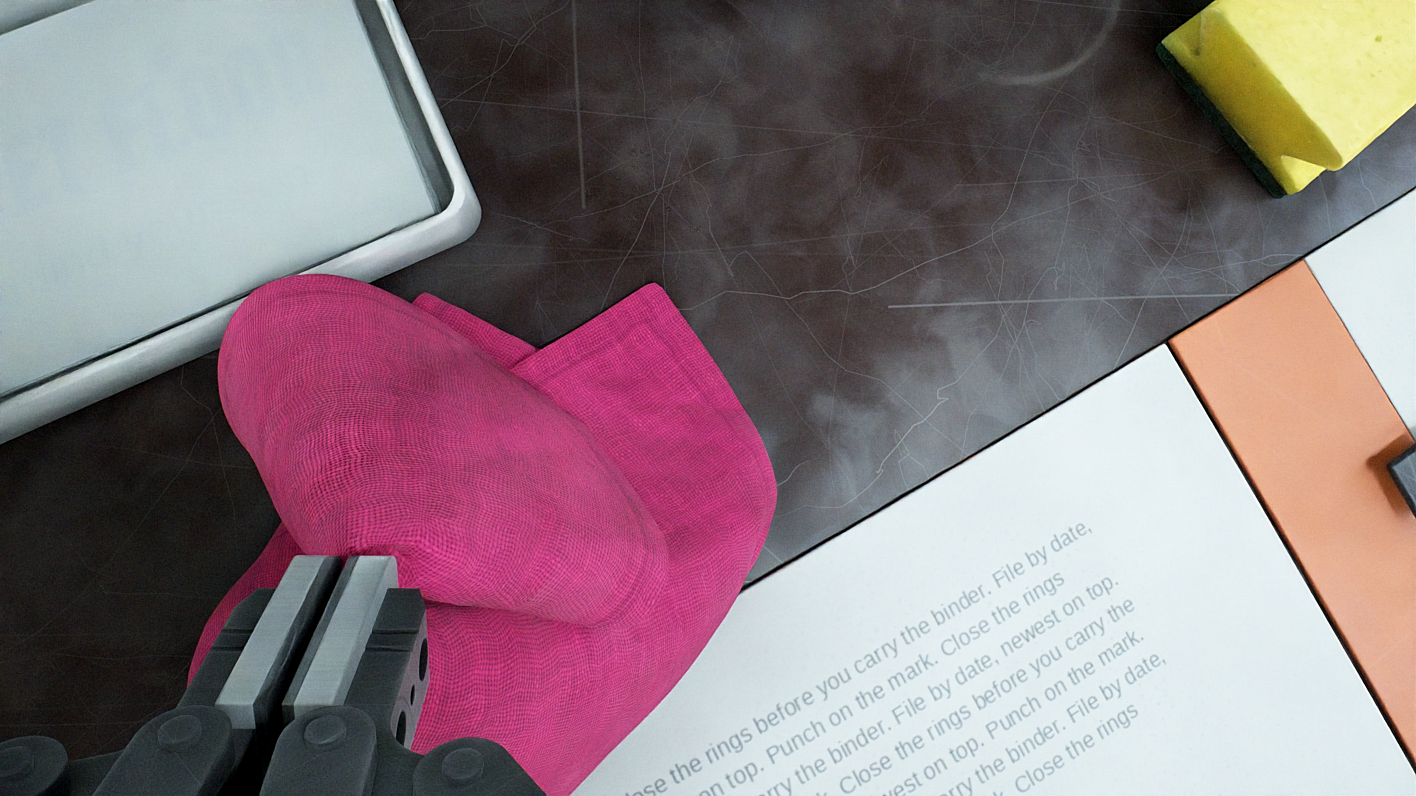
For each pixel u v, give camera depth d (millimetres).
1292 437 352
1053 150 373
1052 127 375
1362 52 347
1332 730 327
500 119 351
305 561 167
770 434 334
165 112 323
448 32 357
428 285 333
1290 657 332
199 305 309
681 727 305
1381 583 342
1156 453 345
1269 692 328
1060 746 316
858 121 367
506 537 200
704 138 358
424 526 184
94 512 302
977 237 361
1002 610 326
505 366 321
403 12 357
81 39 326
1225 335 359
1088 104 380
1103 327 358
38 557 297
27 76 321
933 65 376
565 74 358
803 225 354
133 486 306
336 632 152
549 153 350
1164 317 361
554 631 227
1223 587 336
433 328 270
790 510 329
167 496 306
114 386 301
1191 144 380
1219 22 348
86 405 305
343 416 211
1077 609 328
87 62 324
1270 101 350
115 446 308
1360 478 351
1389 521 349
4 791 117
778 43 371
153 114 323
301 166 324
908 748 311
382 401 220
